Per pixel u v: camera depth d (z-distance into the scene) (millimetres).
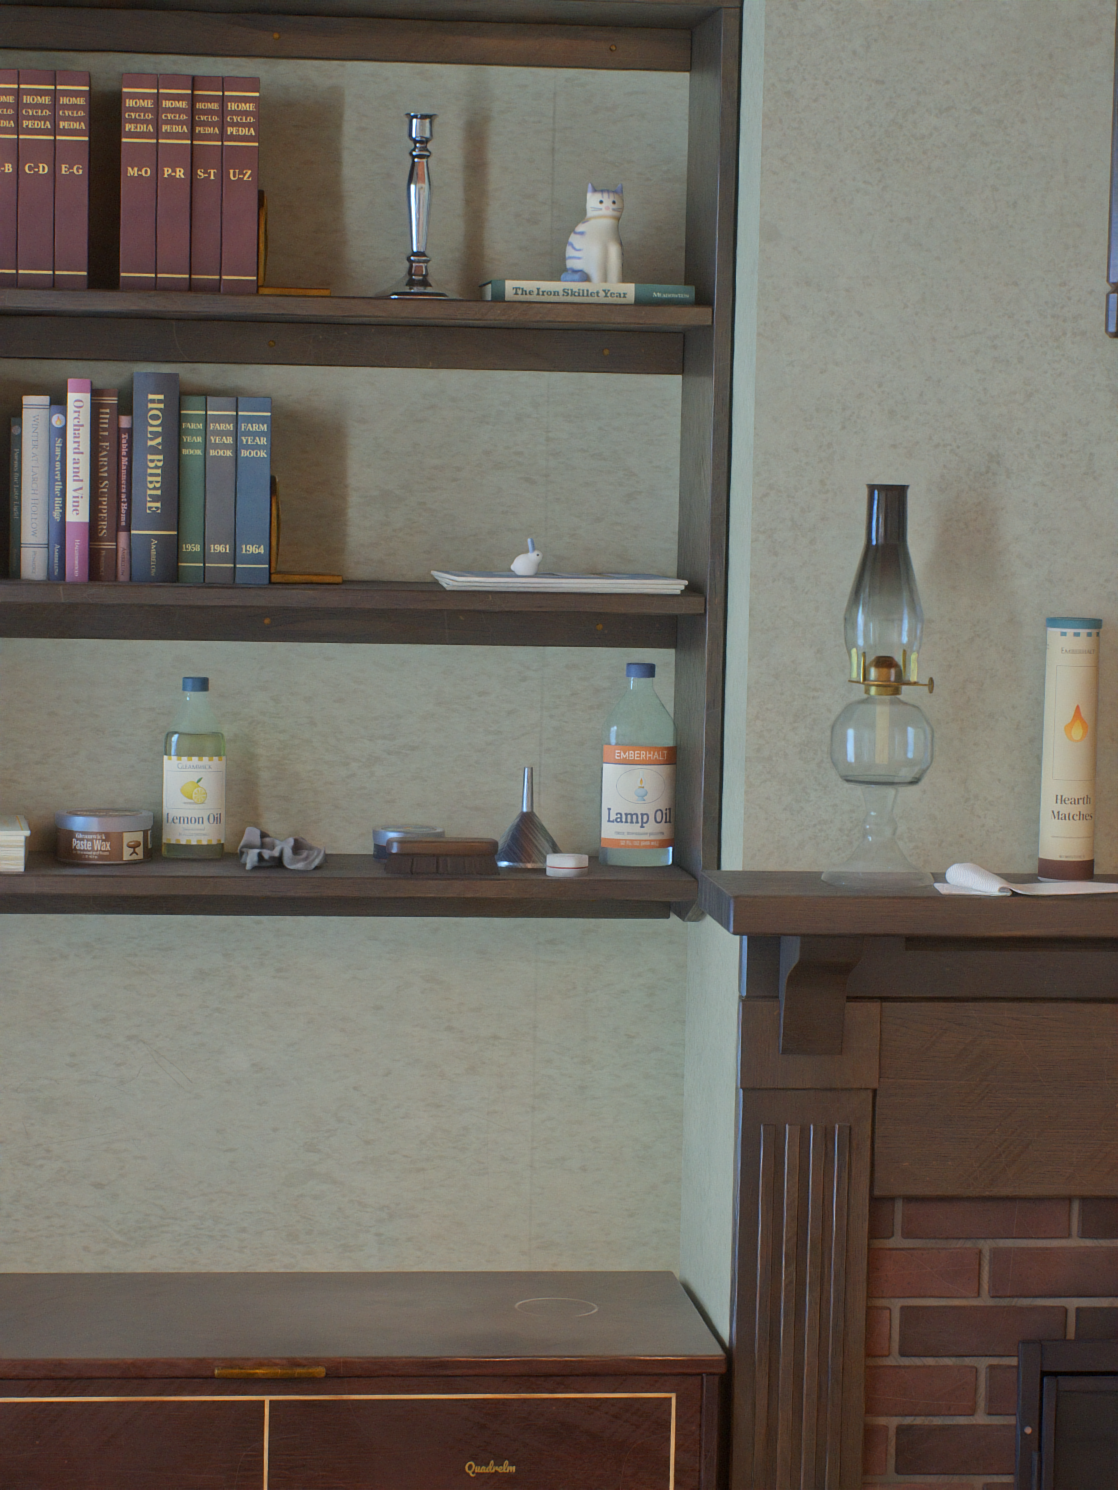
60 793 4545
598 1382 4203
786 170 4179
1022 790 4268
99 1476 4149
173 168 4299
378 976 4607
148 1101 4588
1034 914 4040
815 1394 4257
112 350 4489
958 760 4257
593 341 4552
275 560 4407
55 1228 4588
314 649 4565
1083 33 4204
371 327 4521
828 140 4182
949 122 4195
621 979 4641
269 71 4502
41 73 4277
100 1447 4147
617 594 4351
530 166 4546
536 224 4552
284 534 4550
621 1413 4209
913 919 4025
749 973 4214
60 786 4545
